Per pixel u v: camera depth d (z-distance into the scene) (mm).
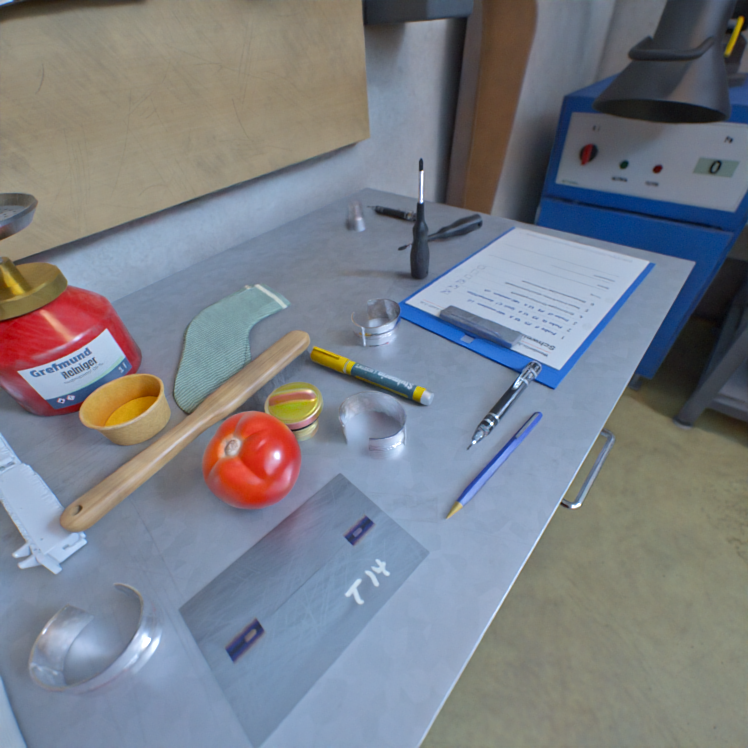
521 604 1025
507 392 368
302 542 289
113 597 270
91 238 535
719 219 1074
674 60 749
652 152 1087
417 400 378
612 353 418
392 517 300
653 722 842
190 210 620
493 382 398
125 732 217
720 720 835
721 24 792
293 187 746
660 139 1061
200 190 579
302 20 585
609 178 1189
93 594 272
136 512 317
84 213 485
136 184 514
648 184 1134
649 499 1212
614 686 891
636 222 1189
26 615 265
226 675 232
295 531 295
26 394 378
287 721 216
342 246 652
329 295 541
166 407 383
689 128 1012
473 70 856
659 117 1027
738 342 1141
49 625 234
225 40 520
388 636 242
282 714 217
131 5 435
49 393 380
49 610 266
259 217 719
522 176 1487
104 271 565
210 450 290
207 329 487
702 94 796
